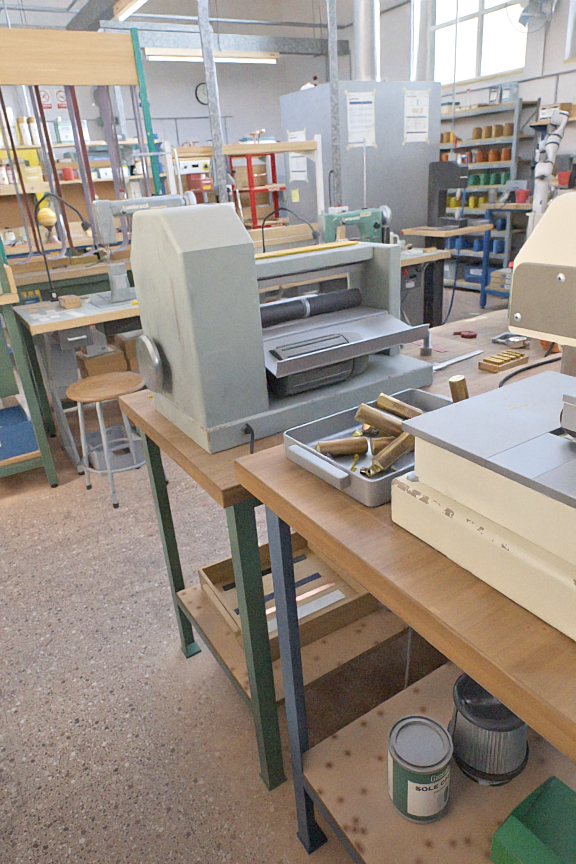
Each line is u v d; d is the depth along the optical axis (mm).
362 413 815
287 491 767
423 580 585
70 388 2444
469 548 575
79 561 2159
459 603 551
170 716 1505
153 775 1359
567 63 4798
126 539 2271
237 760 1378
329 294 1328
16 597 1993
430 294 4070
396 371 1272
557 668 473
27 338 3026
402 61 6246
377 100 3628
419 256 3406
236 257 983
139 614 1870
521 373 1117
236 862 1173
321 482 783
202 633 1451
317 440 887
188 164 5231
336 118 3448
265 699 1205
